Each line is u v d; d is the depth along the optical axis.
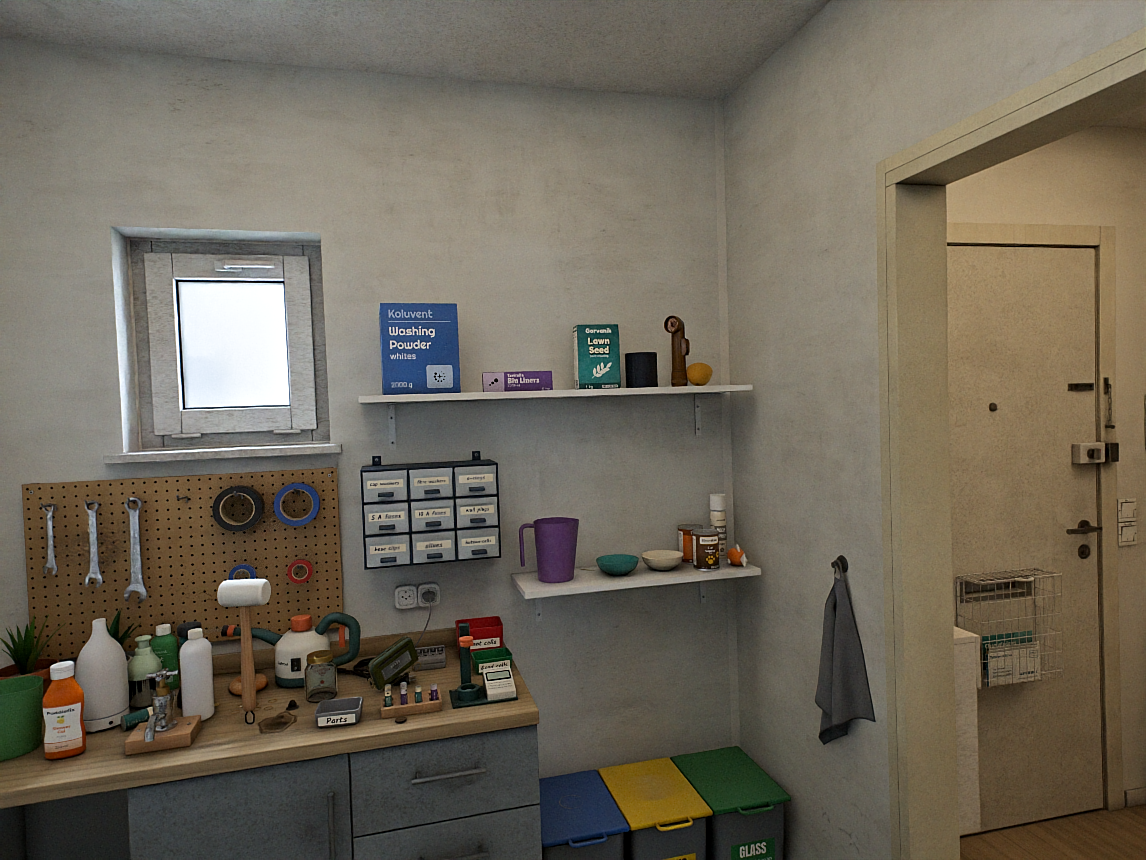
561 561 1.969
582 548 2.163
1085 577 2.644
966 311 2.488
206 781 1.449
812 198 1.804
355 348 1.985
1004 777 2.573
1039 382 2.572
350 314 1.979
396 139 1.999
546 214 2.110
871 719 1.665
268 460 1.936
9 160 1.775
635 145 2.174
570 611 2.158
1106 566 2.648
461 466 2.060
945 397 1.557
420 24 1.745
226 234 1.944
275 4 1.645
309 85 1.940
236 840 1.466
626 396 2.186
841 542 1.746
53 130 1.796
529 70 1.998
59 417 1.813
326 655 1.709
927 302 1.540
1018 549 2.567
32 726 1.503
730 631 2.293
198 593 1.881
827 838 1.864
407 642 1.754
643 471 2.206
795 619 1.961
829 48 1.717
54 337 1.806
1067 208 2.582
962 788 1.798
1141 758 2.726
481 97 2.055
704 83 2.119
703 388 2.022
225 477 1.890
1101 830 2.566
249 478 1.905
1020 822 2.594
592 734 2.185
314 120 1.945
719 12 1.738
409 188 2.011
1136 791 2.708
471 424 2.070
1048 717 2.616
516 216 2.088
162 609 1.861
